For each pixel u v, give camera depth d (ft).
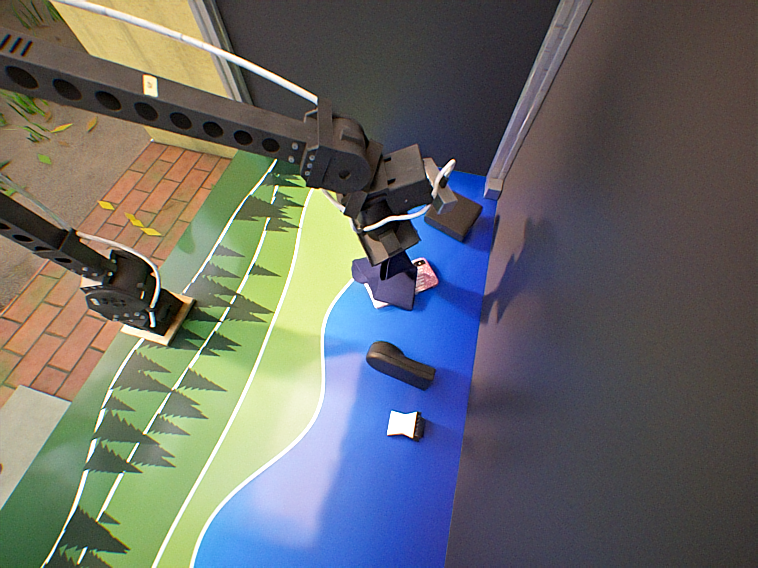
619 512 0.638
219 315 2.274
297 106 2.742
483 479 1.420
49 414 4.204
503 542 1.088
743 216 0.537
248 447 1.904
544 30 1.837
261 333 2.215
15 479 3.881
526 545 0.943
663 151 0.779
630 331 0.736
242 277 2.409
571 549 0.749
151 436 1.931
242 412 1.990
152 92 0.890
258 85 2.664
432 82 2.262
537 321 1.269
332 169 1.128
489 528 1.229
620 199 0.909
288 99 2.705
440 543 1.701
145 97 0.880
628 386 0.699
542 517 0.898
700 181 0.645
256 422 1.964
